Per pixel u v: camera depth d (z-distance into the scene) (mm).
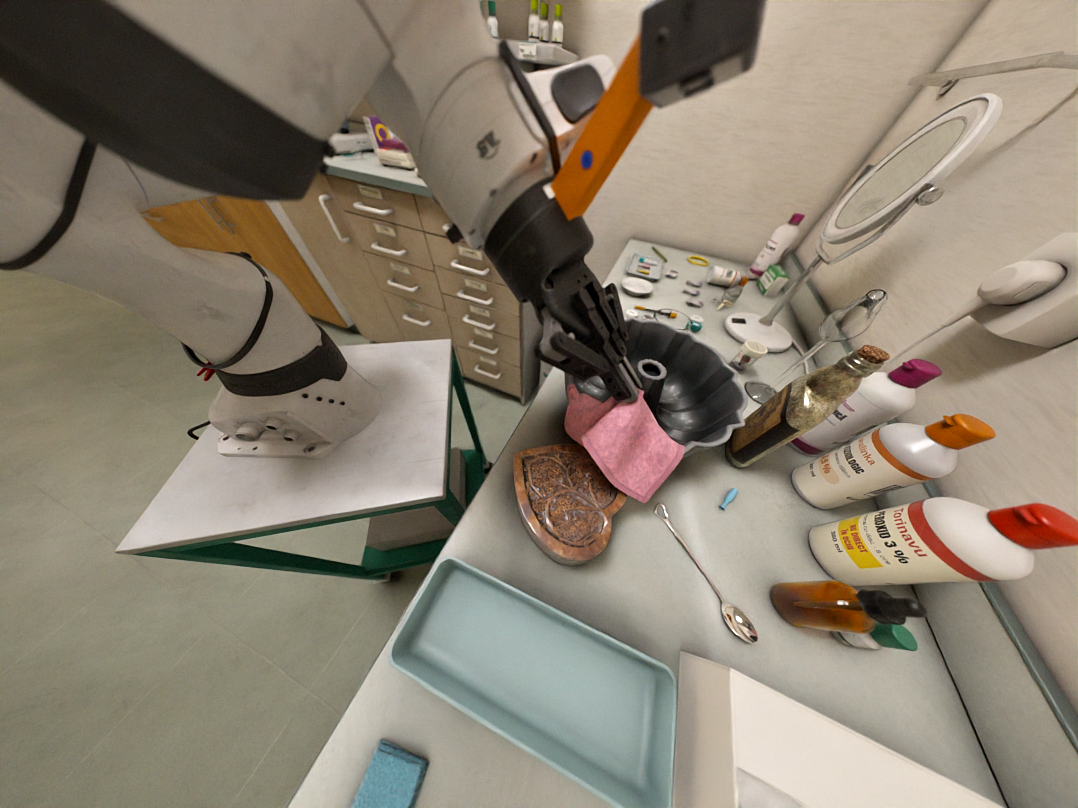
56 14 66
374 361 506
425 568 892
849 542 272
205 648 733
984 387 304
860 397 320
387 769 182
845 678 241
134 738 629
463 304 994
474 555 280
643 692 223
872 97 591
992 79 423
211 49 79
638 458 273
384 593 841
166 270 199
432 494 353
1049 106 339
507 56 128
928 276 408
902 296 437
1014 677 216
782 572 293
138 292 199
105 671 692
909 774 160
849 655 251
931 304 390
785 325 649
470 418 781
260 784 602
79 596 780
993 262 337
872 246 536
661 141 767
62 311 1574
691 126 725
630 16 637
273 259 1310
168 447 1091
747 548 306
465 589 258
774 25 575
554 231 157
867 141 634
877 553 249
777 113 655
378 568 706
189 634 748
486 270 825
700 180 794
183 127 86
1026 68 324
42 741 616
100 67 72
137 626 750
